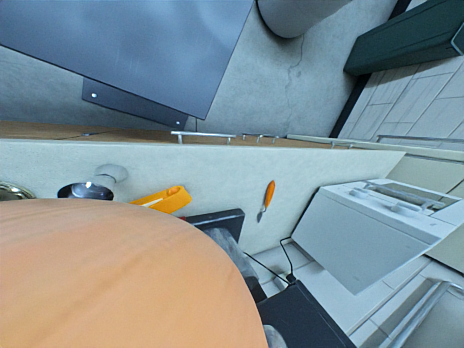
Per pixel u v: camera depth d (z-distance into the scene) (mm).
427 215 340
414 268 602
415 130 1071
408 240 297
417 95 1047
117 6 156
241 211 365
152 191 262
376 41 1020
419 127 1053
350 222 394
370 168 568
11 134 292
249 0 192
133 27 168
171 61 196
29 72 637
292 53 1010
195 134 336
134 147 212
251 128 1213
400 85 1117
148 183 251
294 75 1102
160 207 234
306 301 182
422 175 640
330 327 160
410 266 610
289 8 708
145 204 242
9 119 689
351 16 1024
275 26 830
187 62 203
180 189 255
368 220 356
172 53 192
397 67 1077
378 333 390
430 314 444
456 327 417
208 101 241
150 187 257
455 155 561
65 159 189
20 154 170
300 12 711
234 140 609
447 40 760
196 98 232
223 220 334
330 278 529
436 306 467
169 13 172
